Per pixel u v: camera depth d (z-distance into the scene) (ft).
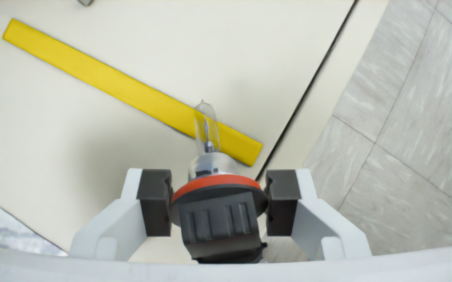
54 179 0.578
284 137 0.637
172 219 0.397
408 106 3.111
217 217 0.360
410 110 3.116
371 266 0.282
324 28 0.622
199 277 0.272
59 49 0.562
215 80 0.604
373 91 3.057
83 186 0.585
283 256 3.040
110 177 0.591
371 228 3.133
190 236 0.352
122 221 0.359
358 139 3.063
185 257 0.615
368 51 3.031
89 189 0.587
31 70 0.561
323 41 0.623
